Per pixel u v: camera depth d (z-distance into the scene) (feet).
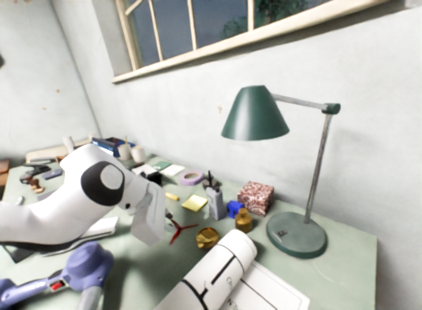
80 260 1.251
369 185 1.548
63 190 1.000
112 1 4.330
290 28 1.471
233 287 1.166
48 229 0.986
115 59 4.579
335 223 1.695
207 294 1.040
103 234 1.744
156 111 3.704
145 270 1.446
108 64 4.626
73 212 0.979
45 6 5.986
